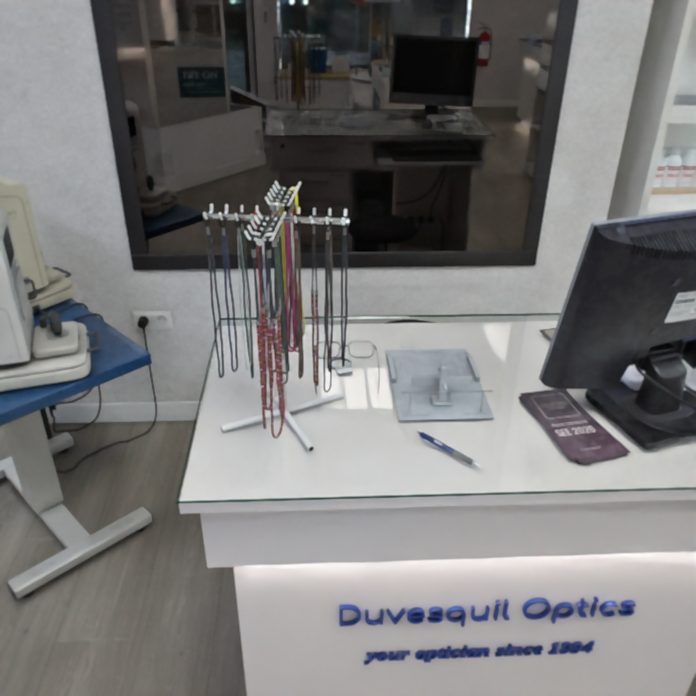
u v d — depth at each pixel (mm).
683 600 1389
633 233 1069
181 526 2402
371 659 1424
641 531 1224
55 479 2360
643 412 1284
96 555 2283
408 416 1293
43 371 1851
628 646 1458
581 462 1184
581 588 1355
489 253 2611
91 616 2074
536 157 2434
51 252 2538
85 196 2438
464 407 1321
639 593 1372
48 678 1897
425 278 2669
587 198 2535
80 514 2448
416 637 1407
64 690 1867
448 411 1309
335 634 1389
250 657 1413
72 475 2629
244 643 1390
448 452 1205
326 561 1224
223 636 2018
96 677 1901
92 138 2337
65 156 2363
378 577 1310
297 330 1197
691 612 1410
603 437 1238
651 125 2406
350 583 1314
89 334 2023
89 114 2297
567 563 1316
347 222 1091
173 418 2931
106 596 2139
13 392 1850
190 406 2903
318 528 1181
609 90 2341
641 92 2474
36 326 2175
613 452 1201
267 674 1445
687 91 2600
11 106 2272
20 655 1958
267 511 1155
